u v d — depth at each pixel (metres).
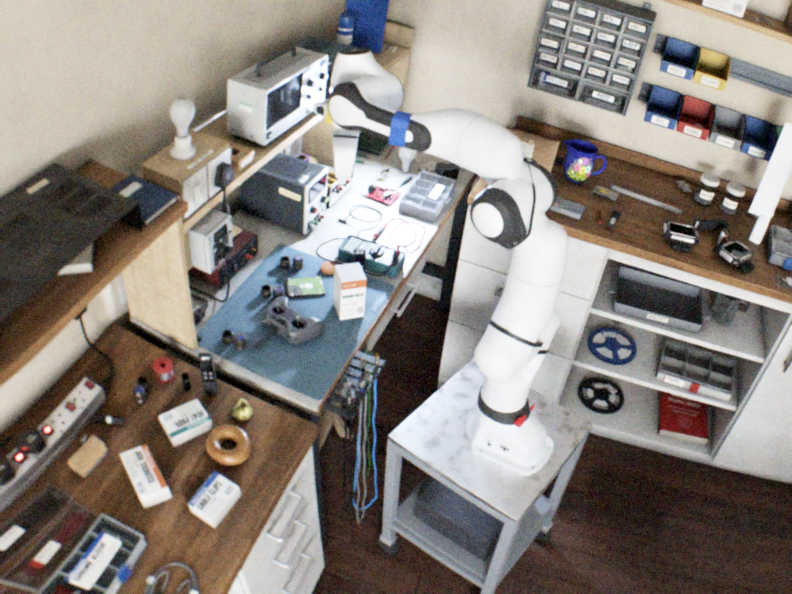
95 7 1.043
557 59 2.319
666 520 2.229
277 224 1.910
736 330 2.266
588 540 2.087
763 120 2.321
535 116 2.472
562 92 2.279
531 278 1.346
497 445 1.580
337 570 1.736
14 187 0.945
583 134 2.474
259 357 1.468
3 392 1.002
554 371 2.296
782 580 2.069
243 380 1.414
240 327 1.526
